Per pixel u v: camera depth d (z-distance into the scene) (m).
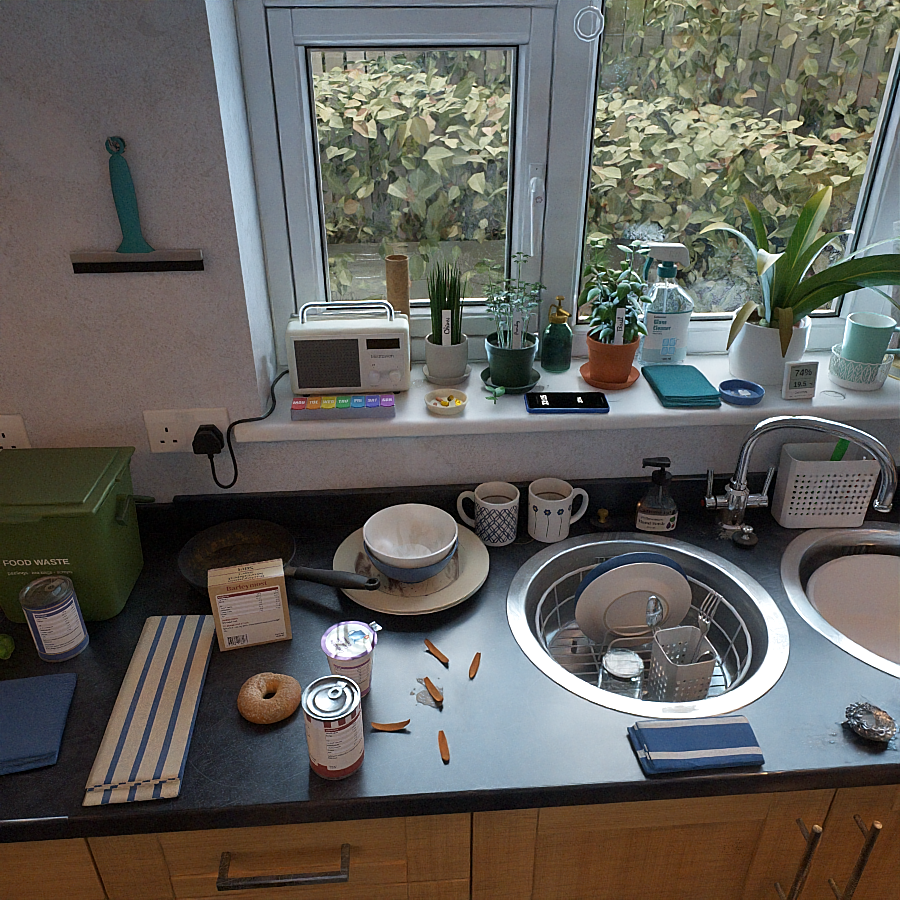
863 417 1.440
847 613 1.503
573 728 1.076
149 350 1.315
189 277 1.260
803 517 1.470
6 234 1.207
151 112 1.138
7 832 0.960
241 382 1.356
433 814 1.001
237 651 1.207
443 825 1.045
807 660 1.186
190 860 1.051
